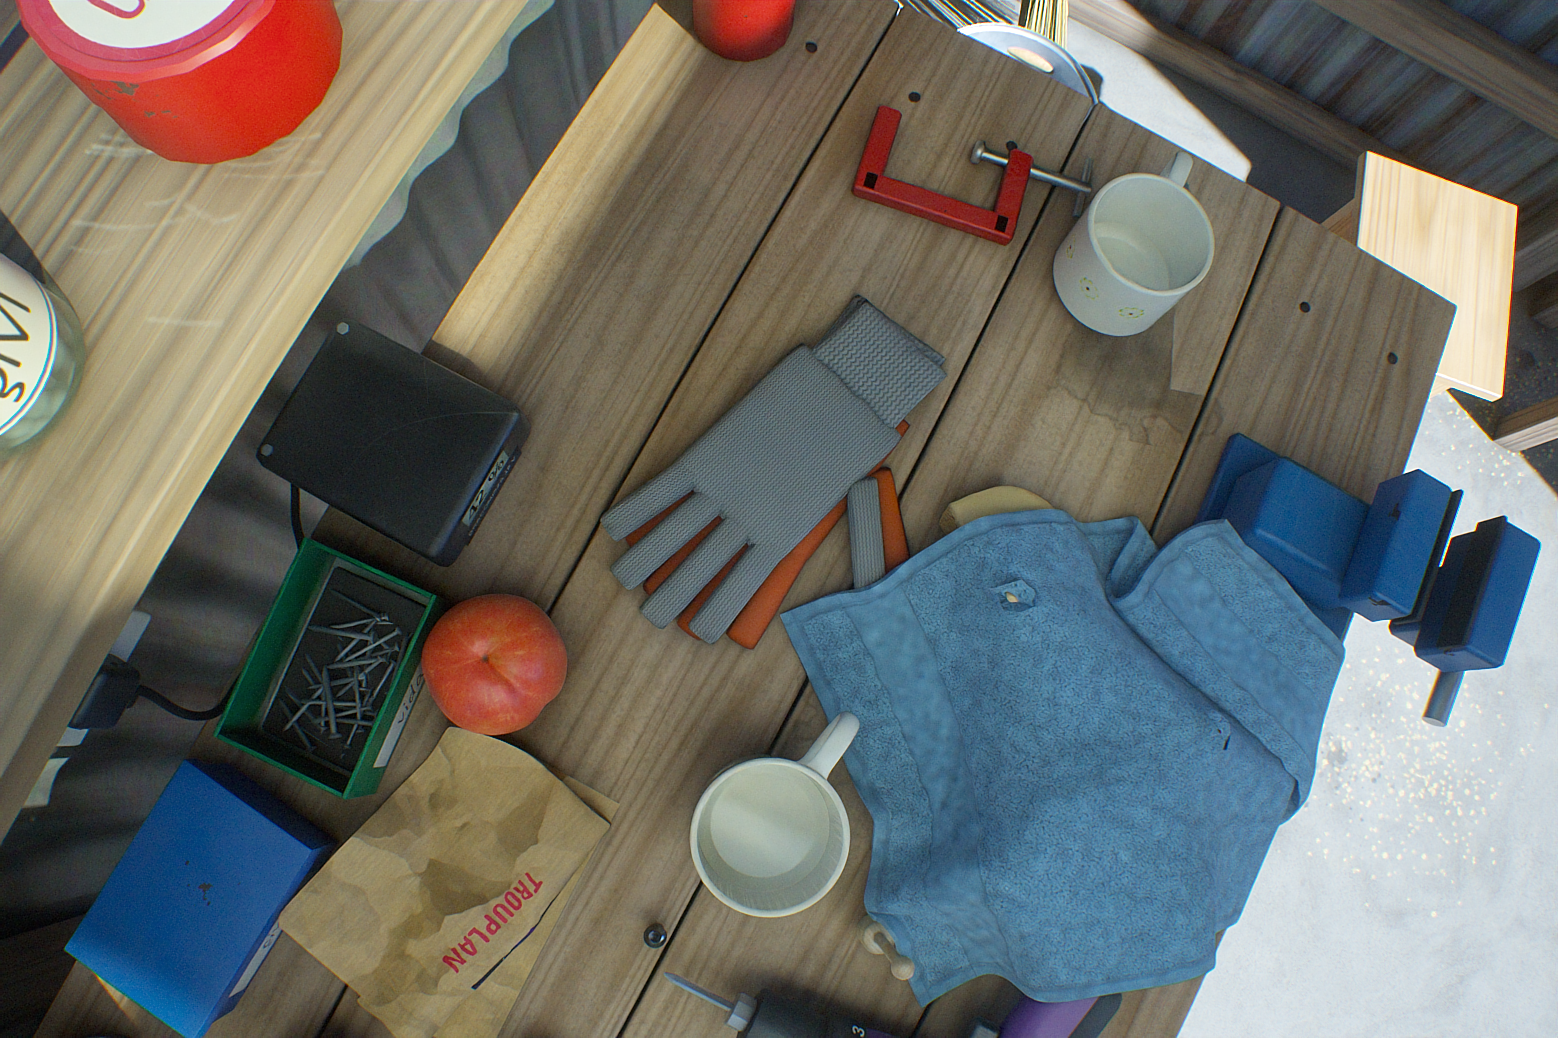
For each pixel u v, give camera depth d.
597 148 0.688
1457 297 1.220
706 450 0.632
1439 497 0.557
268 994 0.580
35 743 0.292
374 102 0.327
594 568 0.637
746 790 0.610
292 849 0.544
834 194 0.691
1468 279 1.226
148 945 0.529
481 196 0.863
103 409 0.303
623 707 0.623
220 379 0.307
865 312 0.656
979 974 0.602
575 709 0.621
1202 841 0.561
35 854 0.692
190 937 0.531
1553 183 1.553
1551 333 1.691
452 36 0.333
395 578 0.574
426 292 0.863
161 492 0.300
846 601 0.629
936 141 0.703
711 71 0.704
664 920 0.602
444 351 0.657
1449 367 1.201
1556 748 1.554
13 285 0.268
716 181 0.688
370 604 0.611
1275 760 0.621
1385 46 1.503
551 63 0.855
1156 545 0.644
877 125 0.687
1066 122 0.713
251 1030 0.575
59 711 0.297
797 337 0.671
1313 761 0.630
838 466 0.635
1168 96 1.722
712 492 0.627
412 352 0.611
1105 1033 0.604
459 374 0.654
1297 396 0.686
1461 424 1.646
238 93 0.293
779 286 0.677
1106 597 0.628
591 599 0.634
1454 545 0.598
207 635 0.781
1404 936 1.486
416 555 0.633
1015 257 0.692
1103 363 0.682
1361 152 1.667
